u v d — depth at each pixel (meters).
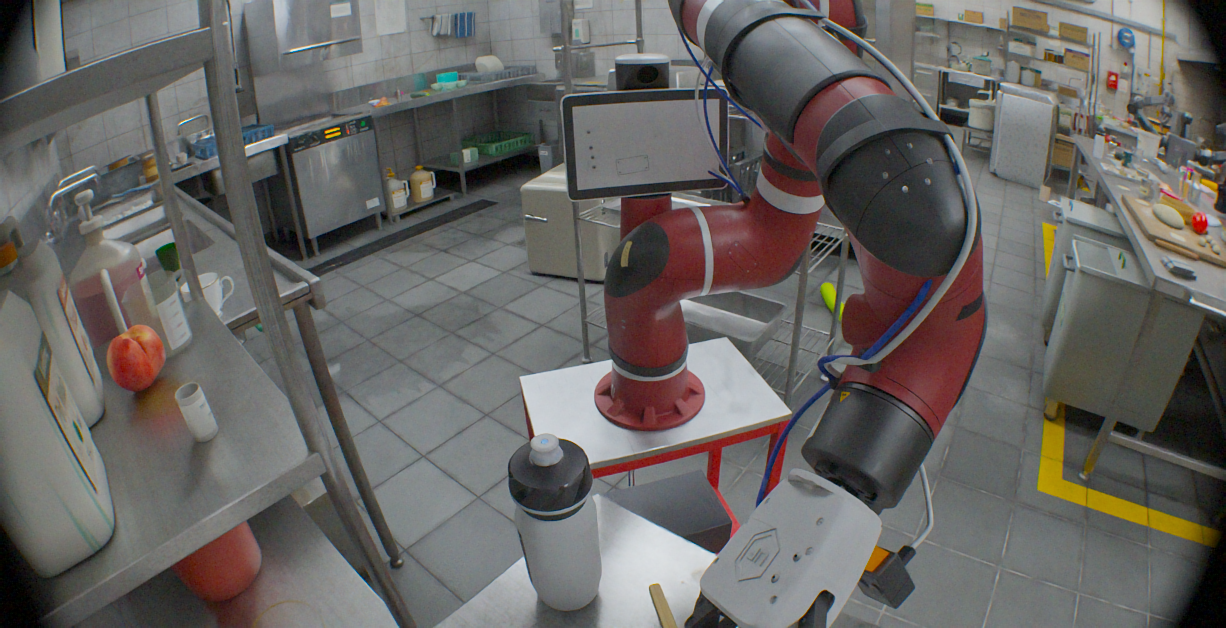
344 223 3.726
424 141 4.888
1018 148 4.625
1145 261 1.221
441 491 1.747
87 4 2.208
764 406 1.046
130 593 0.685
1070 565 1.187
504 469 1.840
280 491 0.480
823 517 0.313
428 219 4.158
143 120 2.869
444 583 1.421
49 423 0.315
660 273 0.835
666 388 1.013
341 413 1.227
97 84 0.267
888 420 0.329
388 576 0.617
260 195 3.804
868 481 0.329
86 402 0.506
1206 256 1.174
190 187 2.898
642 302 0.889
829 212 3.067
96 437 0.498
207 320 0.770
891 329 0.315
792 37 0.375
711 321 2.229
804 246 0.845
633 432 1.005
